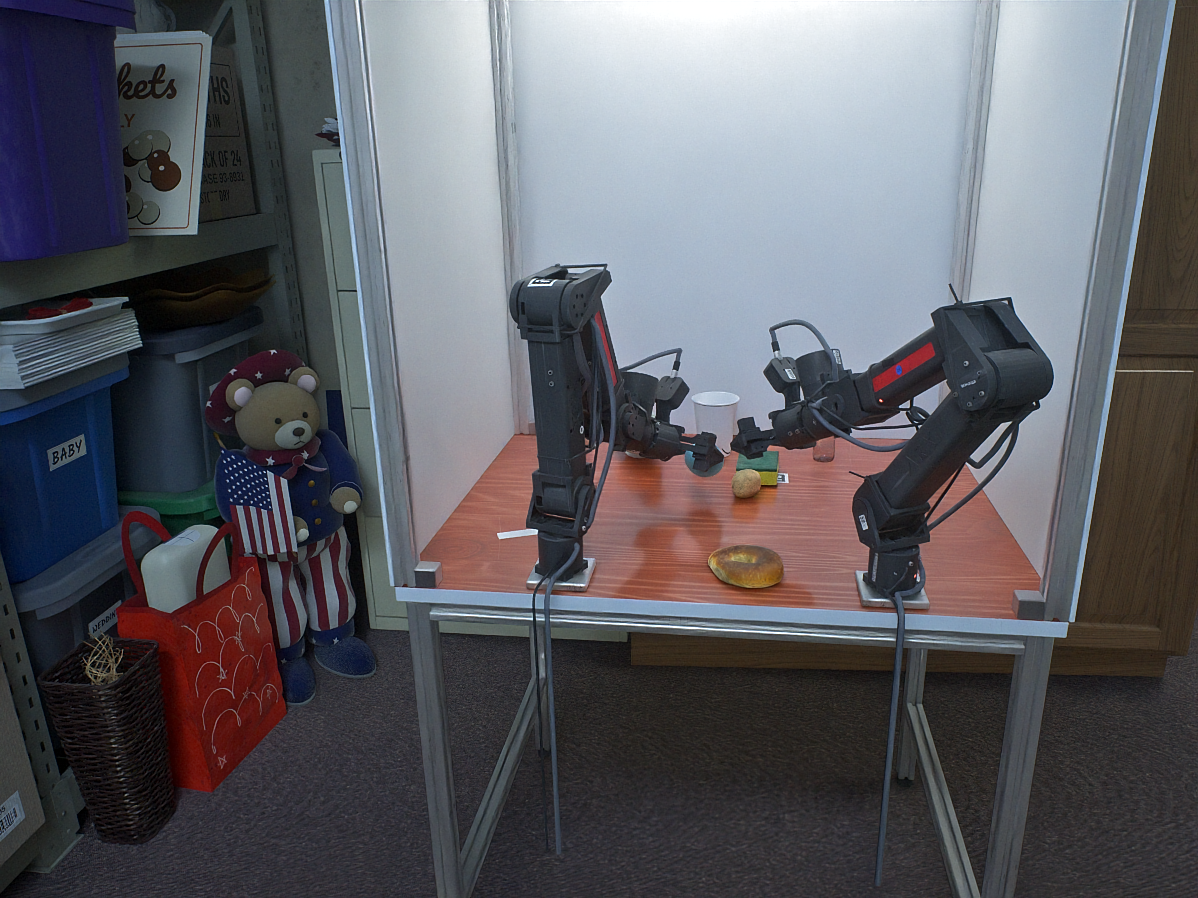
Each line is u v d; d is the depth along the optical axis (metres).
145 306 2.103
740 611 1.161
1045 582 1.104
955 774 2.005
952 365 0.946
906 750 1.940
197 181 2.007
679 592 1.194
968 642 1.139
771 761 2.063
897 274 1.667
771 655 2.400
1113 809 1.890
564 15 1.613
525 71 1.654
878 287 1.680
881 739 2.127
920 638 1.151
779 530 1.373
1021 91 1.348
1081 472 1.039
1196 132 1.834
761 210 1.668
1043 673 1.134
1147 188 1.880
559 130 1.679
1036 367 0.923
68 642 1.899
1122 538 2.127
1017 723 1.162
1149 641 2.200
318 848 1.843
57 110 1.611
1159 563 2.140
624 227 1.717
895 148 1.599
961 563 1.253
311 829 1.895
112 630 2.041
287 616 2.335
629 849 1.819
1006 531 1.348
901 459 1.076
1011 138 1.393
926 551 1.291
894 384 1.069
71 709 1.741
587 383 1.173
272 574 2.280
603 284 1.155
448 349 1.431
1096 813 1.880
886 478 1.108
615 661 2.475
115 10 1.677
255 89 2.538
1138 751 2.062
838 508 1.447
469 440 1.554
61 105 1.620
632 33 1.605
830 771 2.025
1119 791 1.940
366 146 1.043
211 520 2.303
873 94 1.577
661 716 2.234
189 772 2.017
